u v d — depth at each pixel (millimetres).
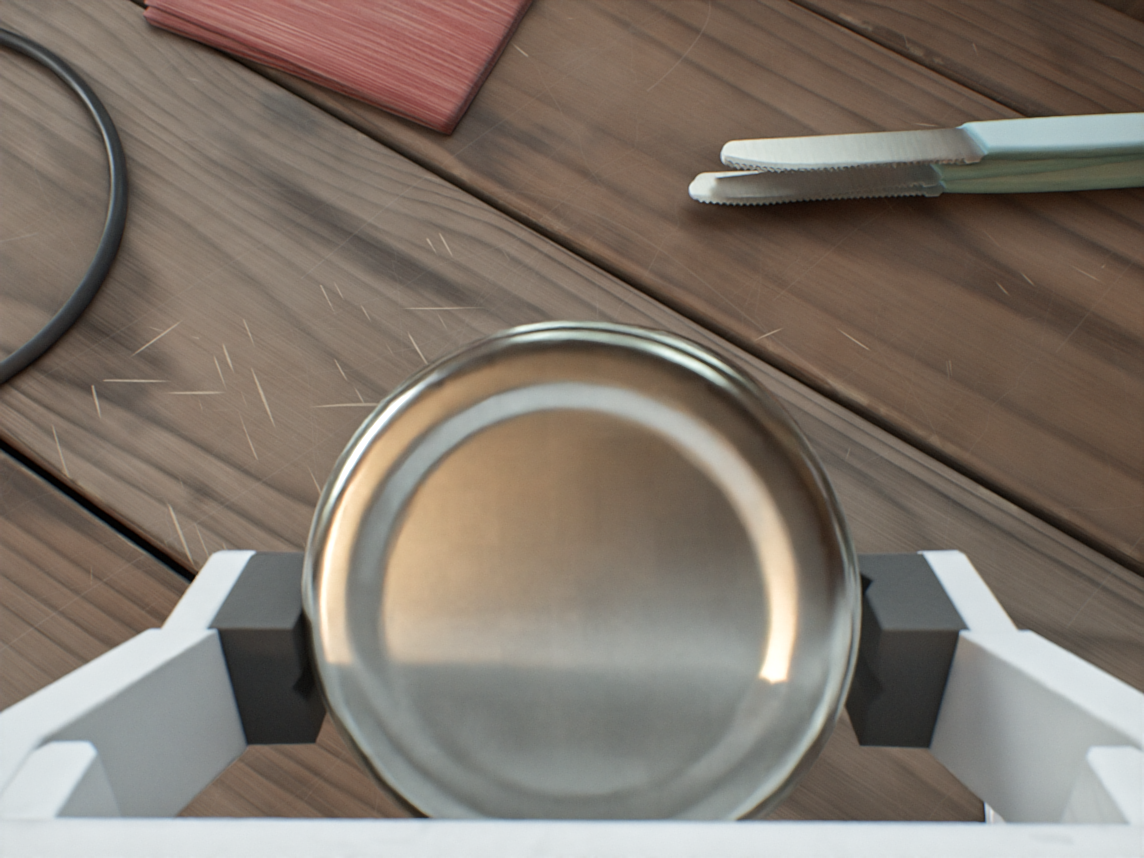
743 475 86
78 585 273
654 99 374
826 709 85
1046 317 342
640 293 334
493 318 324
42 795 71
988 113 385
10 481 285
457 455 91
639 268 338
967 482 311
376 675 91
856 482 307
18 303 312
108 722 82
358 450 91
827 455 311
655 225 347
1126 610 295
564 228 343
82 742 76
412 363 314
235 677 95
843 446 313
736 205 354
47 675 262
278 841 59
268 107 357
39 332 301
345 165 348
